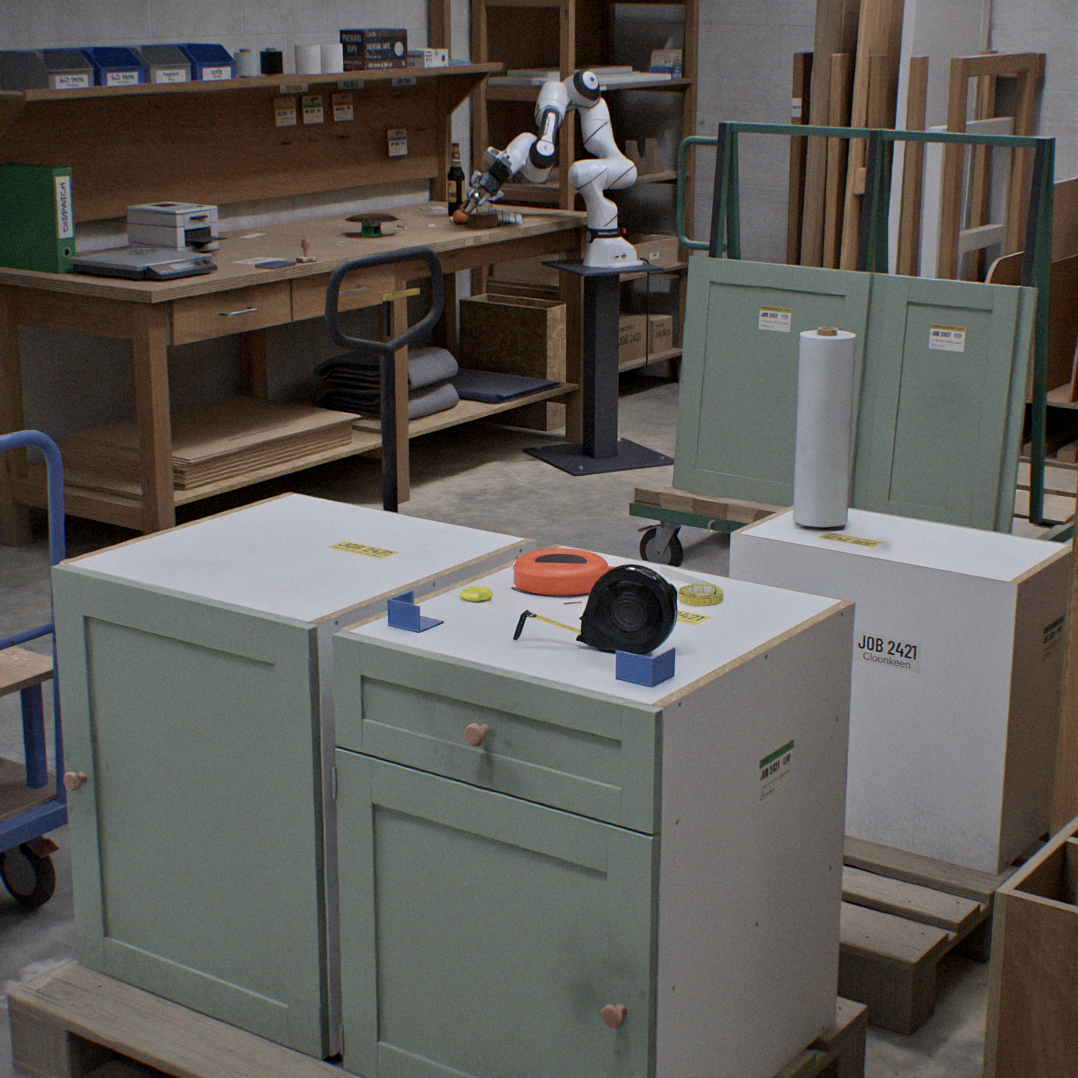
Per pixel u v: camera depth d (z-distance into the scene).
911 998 3.484
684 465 6.178
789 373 5.940
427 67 7.439
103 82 6.192
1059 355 7.703
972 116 7.877
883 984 3.510
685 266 8.883
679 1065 2.833
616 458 7.618
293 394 7.621
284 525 3.488
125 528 6.692
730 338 6.040
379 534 3.433
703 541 6.554
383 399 4.379
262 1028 3.208
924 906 3.672
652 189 9.008
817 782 3.063
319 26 7.415
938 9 7.440
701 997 2.856
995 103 8.001
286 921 3.118
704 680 2.728
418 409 7.188
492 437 8.013
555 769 2.747
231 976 3.234
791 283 5.894
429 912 2.944
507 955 2.873
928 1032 3.519
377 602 3.070
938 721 3.796
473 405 7.449
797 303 5.898
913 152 7.385
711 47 8.677
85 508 6.225
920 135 5.673
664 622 2.794
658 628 2.798
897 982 3.492
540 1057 2.881
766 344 5.973
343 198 7.679
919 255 7.709
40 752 3.919
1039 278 5.622
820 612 3.020
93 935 3.407
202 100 6.916
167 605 3.114
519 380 7.800
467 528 3.471
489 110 8.312
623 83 8.260
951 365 5.645
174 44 6.703
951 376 5.649
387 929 3.003
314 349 7.680
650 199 9.025
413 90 7.842
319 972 3.101
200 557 3.296
